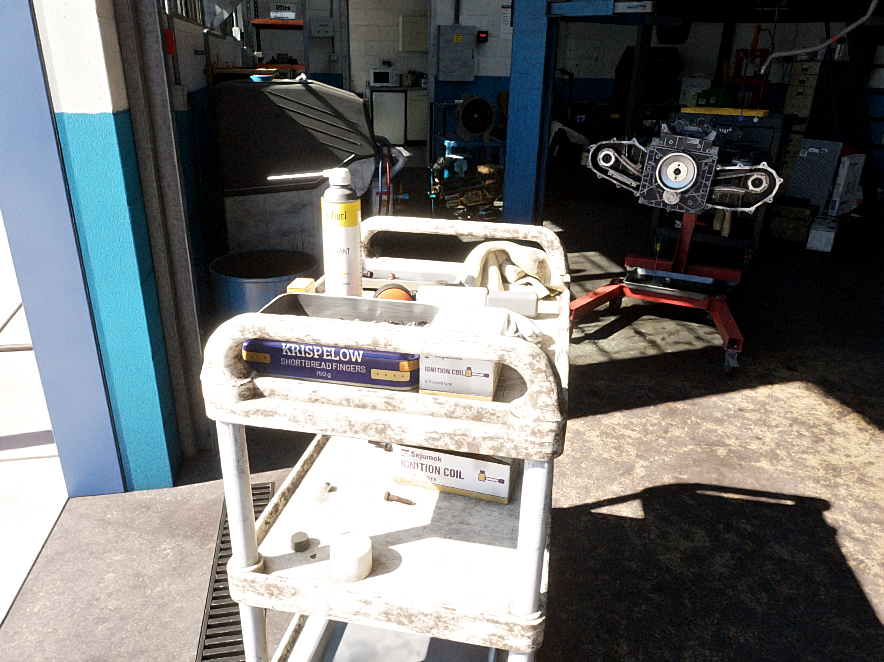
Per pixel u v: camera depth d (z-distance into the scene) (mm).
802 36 7295
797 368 2967
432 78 7991
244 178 2670
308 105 2609
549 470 846
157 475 2023
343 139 2686
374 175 7793
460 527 1138
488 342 795
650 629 1570
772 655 1507
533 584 913
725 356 2902
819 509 2014
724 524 1938
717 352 3117
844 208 5713
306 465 1294
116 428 1939
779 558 1808
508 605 954
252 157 2645
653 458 2258
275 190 2713
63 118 1608
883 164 6358
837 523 1953
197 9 3451
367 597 967
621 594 1672
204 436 2234
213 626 1563
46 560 1743
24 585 1659
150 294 1890
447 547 1090
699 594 1678
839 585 1717
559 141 6075
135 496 2005
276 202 2740
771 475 2178
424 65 10656
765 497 2065
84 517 1909
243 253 2474
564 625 1576
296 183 2715
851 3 4287
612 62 8350
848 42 5913
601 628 1569
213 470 2140
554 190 6628
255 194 2710
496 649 1256
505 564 1056
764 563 1788
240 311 2215
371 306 1073
